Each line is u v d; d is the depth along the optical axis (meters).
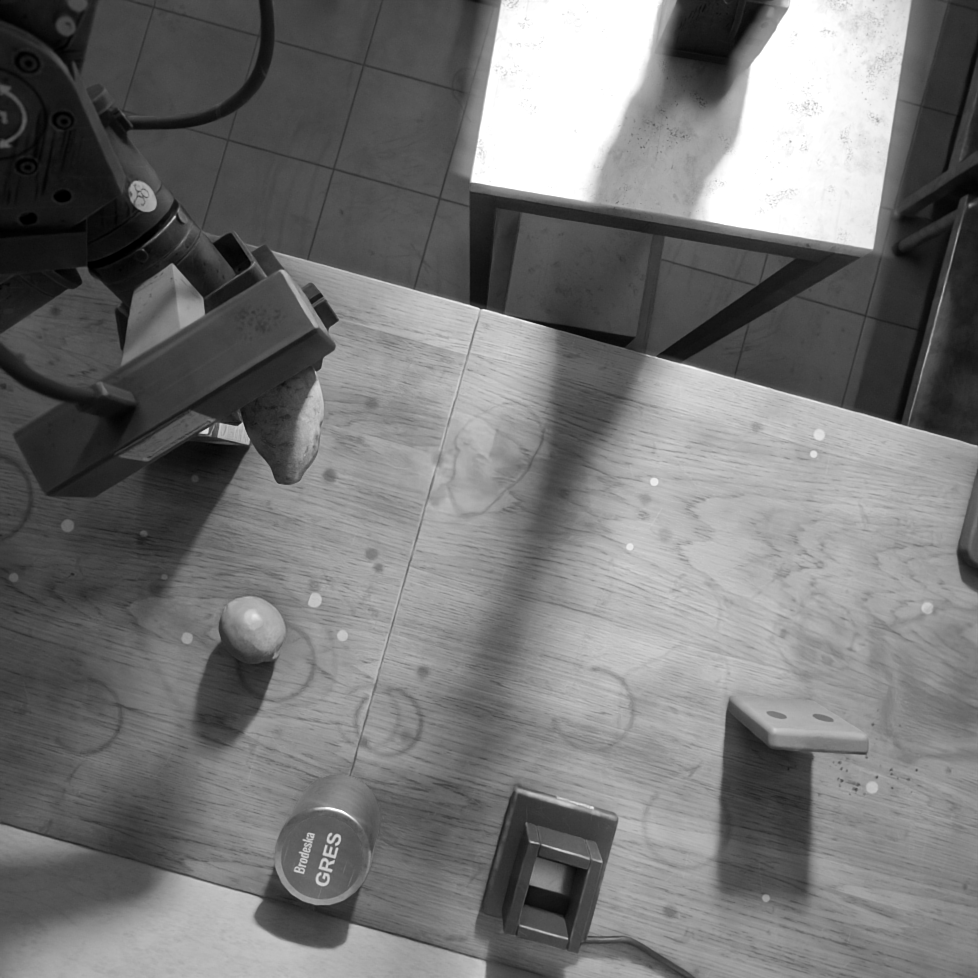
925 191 1.342
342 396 0.562
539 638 0.557
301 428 0.353
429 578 0.558
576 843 0.524
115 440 0.205
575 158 0.530
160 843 0.552
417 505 0.560
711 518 0.559
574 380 0.562
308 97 1.463
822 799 0.553
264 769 0.554
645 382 0.562
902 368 1.448
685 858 0.552
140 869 0.547
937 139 1.461
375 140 1.461
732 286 1.452
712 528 0.559
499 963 0.550
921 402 1.222
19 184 0.189
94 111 0.193
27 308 0.255
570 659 0.556
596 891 0.535
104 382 0.207
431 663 0.556
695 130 0.531
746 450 0.561
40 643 0.556
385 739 0.554
